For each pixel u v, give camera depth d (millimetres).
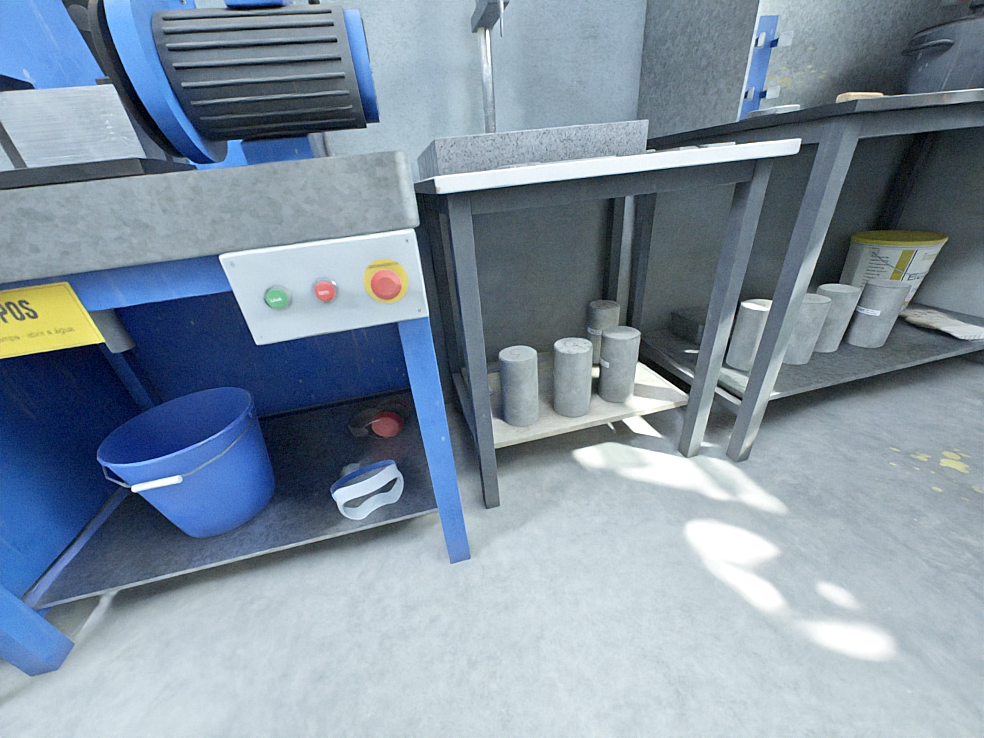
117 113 552
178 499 724
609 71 1060
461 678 648
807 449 1052
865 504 874
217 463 735
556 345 941
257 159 625
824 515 860
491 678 644
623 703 596
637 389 1081
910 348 1133
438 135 1039
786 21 1092
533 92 1042
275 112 564
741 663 626
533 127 1083
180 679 689
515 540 884
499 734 577
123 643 757
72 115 542
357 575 844
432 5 909
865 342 1159
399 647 702
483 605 756
